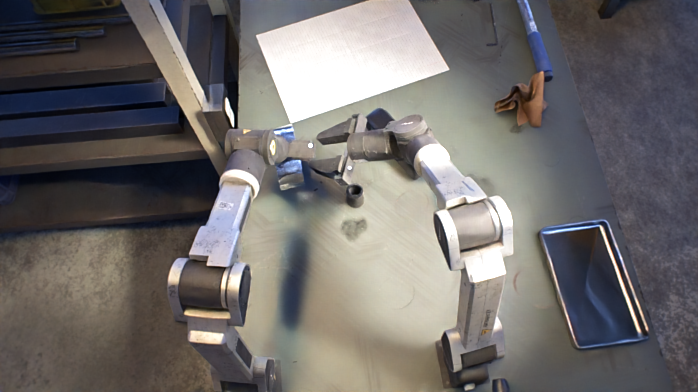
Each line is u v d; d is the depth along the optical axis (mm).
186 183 1740
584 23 2168
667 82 2025
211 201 1708
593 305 1045
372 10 1410
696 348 1596
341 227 1139
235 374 814
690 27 2140
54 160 1360
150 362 1633
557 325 1033
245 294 680
